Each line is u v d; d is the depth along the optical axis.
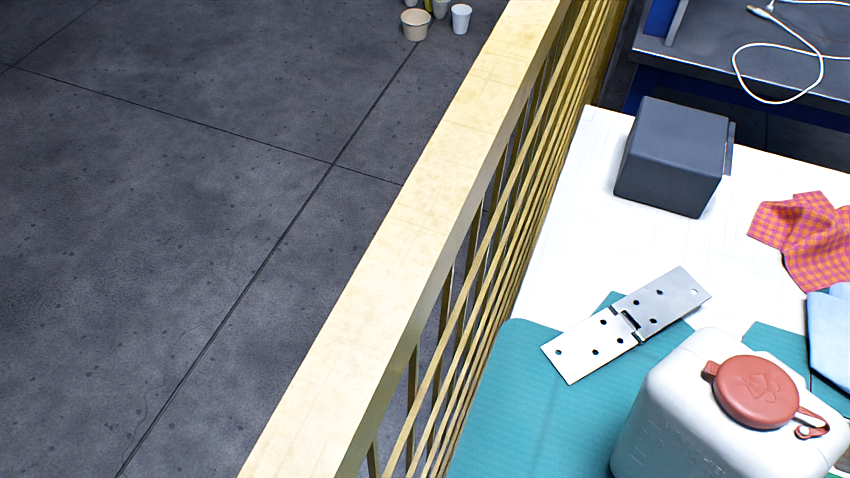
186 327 1.554
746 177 0.815
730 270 0.717
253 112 2.076
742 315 0.679
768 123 2.132
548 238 0.738
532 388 0.613
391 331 0.194
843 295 0.666
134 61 2.231
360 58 2.285
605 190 0.791
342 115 2.081
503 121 0.261
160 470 1.332
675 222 0.761
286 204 1.823
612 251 0.729
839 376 0.616
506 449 0.574
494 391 0.610
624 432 0.505
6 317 1.554
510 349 0.640
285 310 1.595
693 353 0.454
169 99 2.104
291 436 0.172
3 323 1.543
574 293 0.690
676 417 0.434
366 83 2.193
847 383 0.611
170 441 1.372
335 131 2.030
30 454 1.343
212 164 1.916
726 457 0.411
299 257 1.703
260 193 1.847
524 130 2.064
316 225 1.777
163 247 1.709
